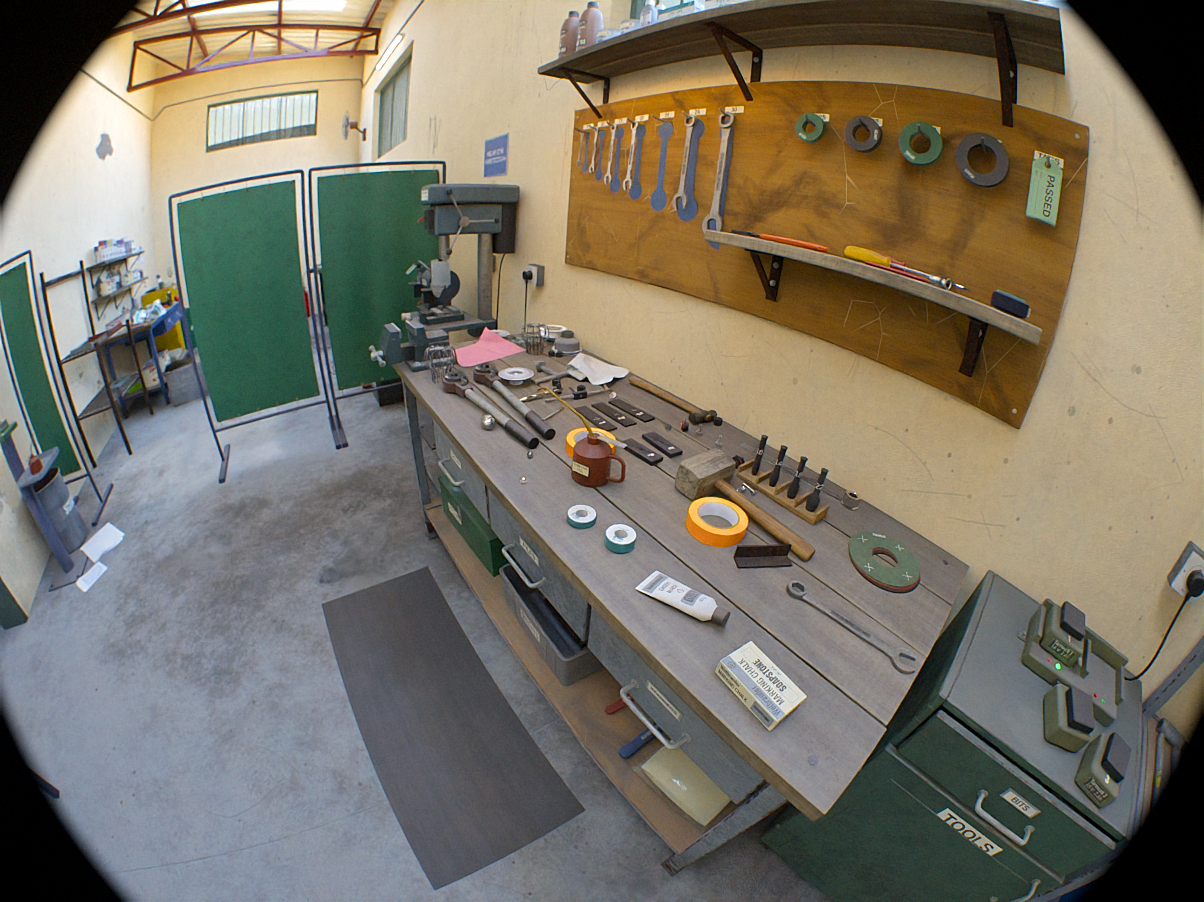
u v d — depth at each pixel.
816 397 1.011
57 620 0.972
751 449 1.116
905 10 0.382
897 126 0.612
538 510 0.843
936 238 0.648
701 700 0.523
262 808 0.817
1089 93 0.260
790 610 0.662
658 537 0.803
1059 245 0.449
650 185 1.200
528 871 0.860
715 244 1.093
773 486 0.950
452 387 1.262
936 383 0.742
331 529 1.944
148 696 0.953
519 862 0.880
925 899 0.455
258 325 2.096
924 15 0.370
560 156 1.519
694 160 1.046
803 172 0.824
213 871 0.568
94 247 1.921
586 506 0.840
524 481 0.911
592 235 1.484
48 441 1.301
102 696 0.841
